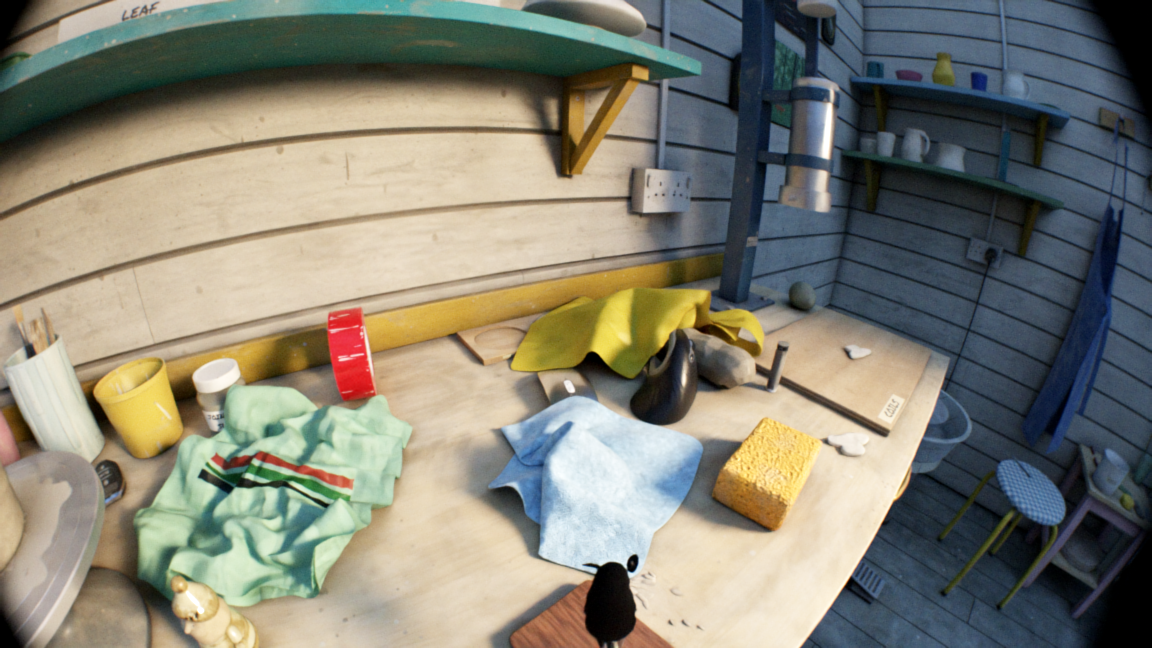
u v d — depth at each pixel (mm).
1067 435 776
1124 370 537
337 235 505
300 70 393
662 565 271
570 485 302
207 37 220
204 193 379
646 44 444
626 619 154
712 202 932
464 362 562
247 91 365
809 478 347
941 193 1154
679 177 788
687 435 417
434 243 594
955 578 803
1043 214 796
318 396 462
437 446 395
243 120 376
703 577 259
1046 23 494
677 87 745
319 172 460
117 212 309
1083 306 660
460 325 646
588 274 767
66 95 172
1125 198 448
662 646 203
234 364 366
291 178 441
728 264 790
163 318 389
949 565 927
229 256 425
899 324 1435
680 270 914
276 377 495
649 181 738
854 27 1130
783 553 270
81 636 96
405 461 370
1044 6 462
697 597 243
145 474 285
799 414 449
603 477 334
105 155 274
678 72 512
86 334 317
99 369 339
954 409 1042
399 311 578
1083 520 647
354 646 196
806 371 526
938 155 1041
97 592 137
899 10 1014
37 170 207
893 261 1408
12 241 203
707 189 906
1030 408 936
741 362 471
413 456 378
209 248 406
